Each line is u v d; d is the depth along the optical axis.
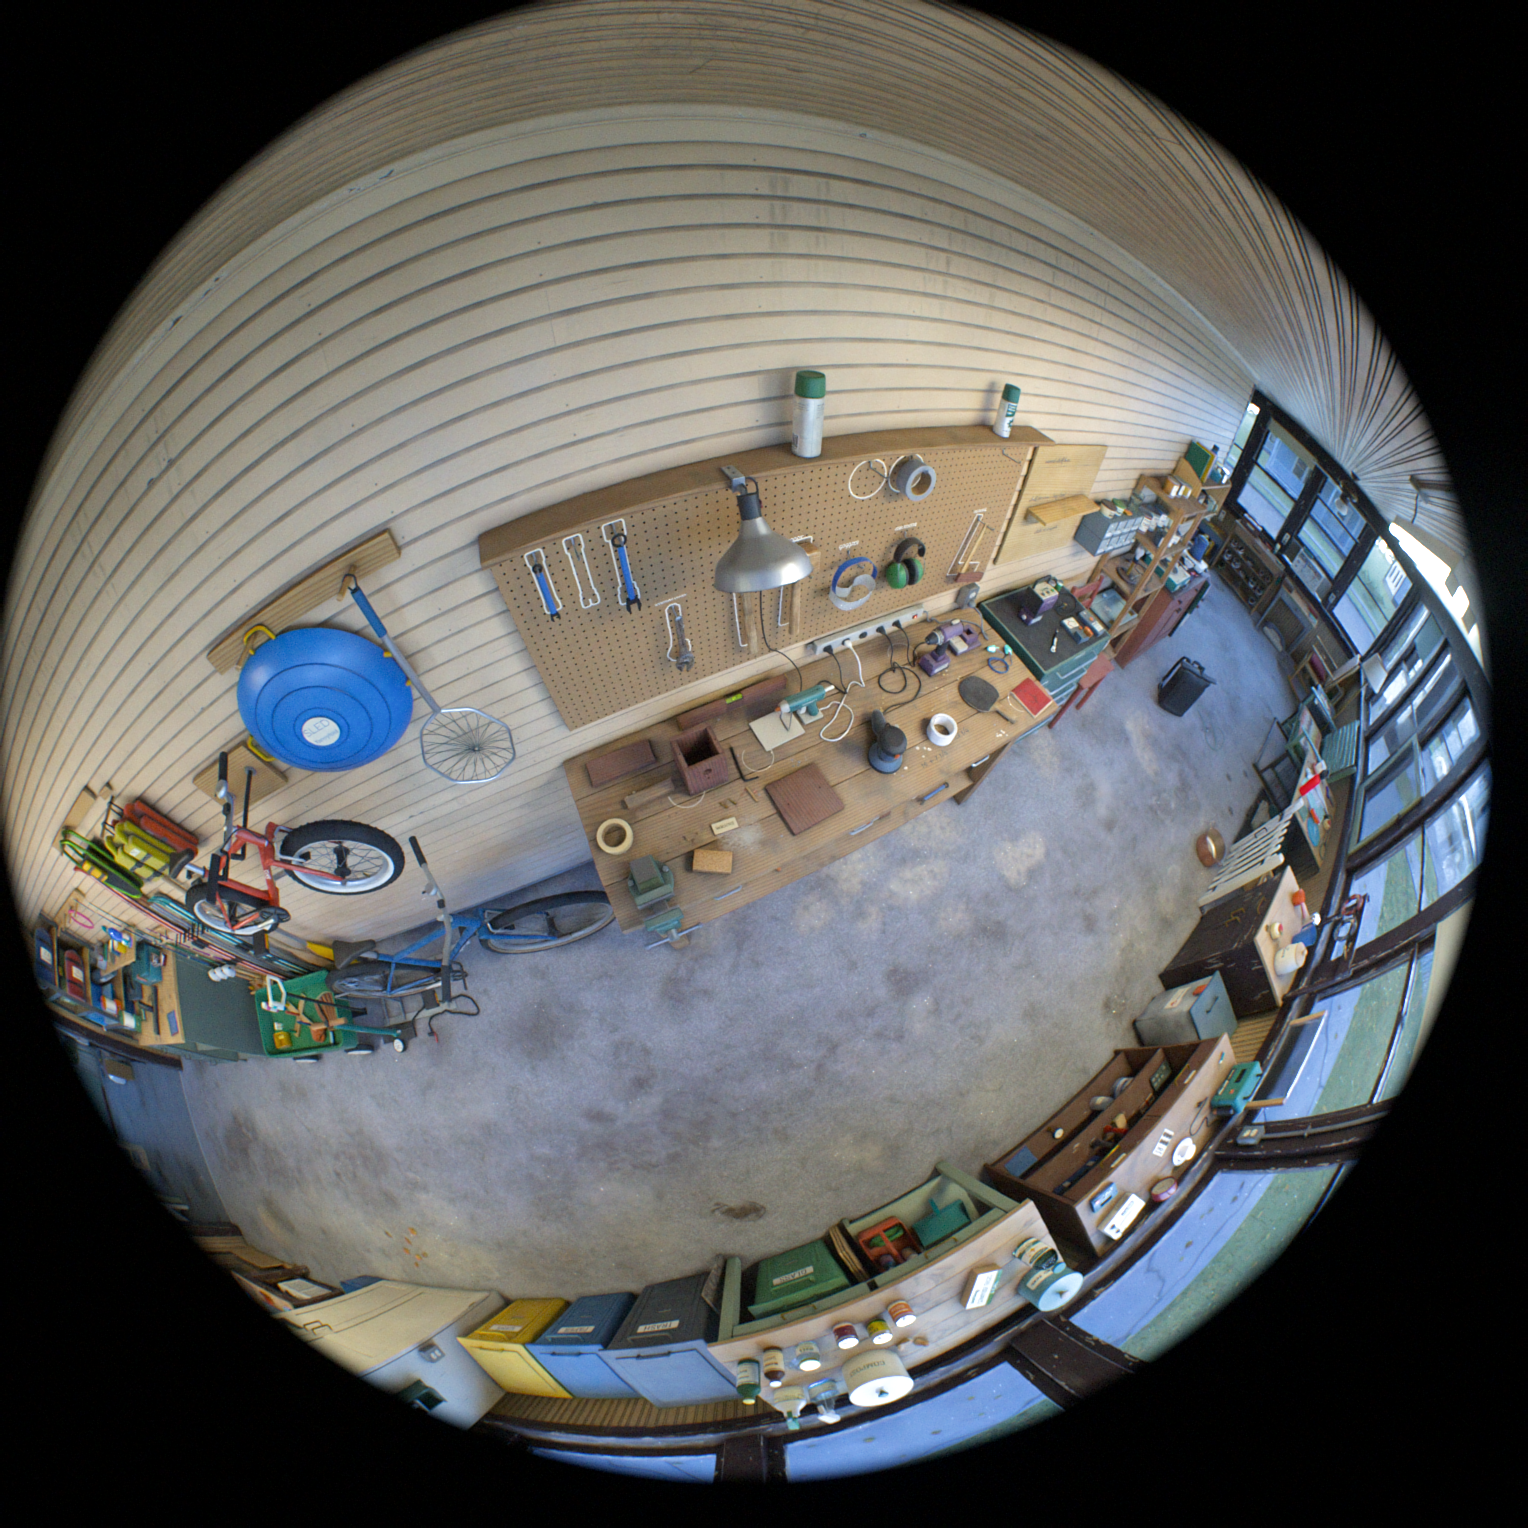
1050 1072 1.648
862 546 1.404
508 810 1.687
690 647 1.433
